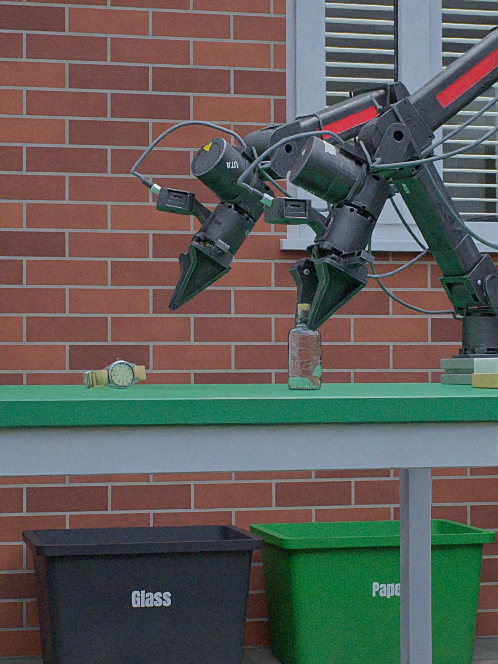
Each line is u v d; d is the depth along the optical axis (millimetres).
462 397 1453
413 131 1908
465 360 2435
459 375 2458
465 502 4503
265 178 2191
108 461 1378
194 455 1398
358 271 1855
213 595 3897
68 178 4273
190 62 4355
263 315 4385
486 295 2428
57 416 1357
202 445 1400
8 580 4215
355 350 4441
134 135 4316
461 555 4035
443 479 4490
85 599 3828
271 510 4378
